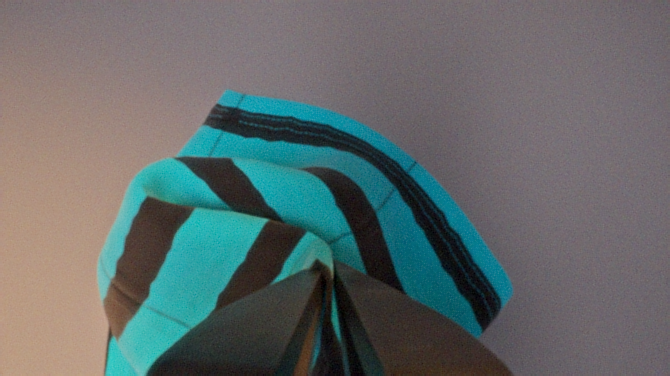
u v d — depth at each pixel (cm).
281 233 12.3
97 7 20.7
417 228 17.3
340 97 19.6
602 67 20.5
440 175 18.7
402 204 17.1
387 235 16.0
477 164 18.9
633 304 17.3
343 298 9.6
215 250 12.0
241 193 13.5
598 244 18.0
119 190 18.1
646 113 19.8
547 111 19.7
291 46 20.3
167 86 19.5
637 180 18.9
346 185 14.7
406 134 19.2
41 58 19.8
